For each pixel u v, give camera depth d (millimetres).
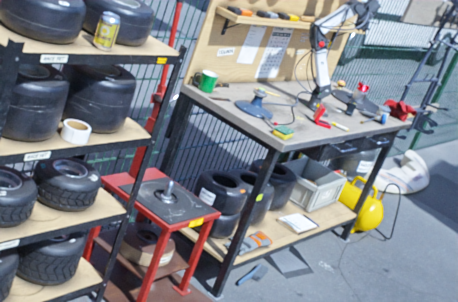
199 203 3166
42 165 2672
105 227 3481
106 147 2543
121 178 3140
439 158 7090
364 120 3866
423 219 5338
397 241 4778
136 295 3147
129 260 3112
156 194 3082
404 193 5661
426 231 5132
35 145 2307
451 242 5103
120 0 2554
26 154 2250
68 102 2514
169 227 2881
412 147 6705
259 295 3539
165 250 3144
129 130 2704
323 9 3992
